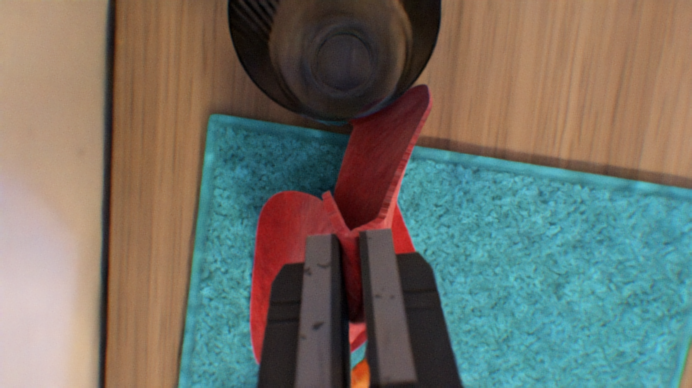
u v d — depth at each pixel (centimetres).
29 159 22.3
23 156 21.9
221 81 26.6
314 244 9.1
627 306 27.0
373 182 21.0
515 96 26.2
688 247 26.5
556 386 27.7
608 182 26.2
